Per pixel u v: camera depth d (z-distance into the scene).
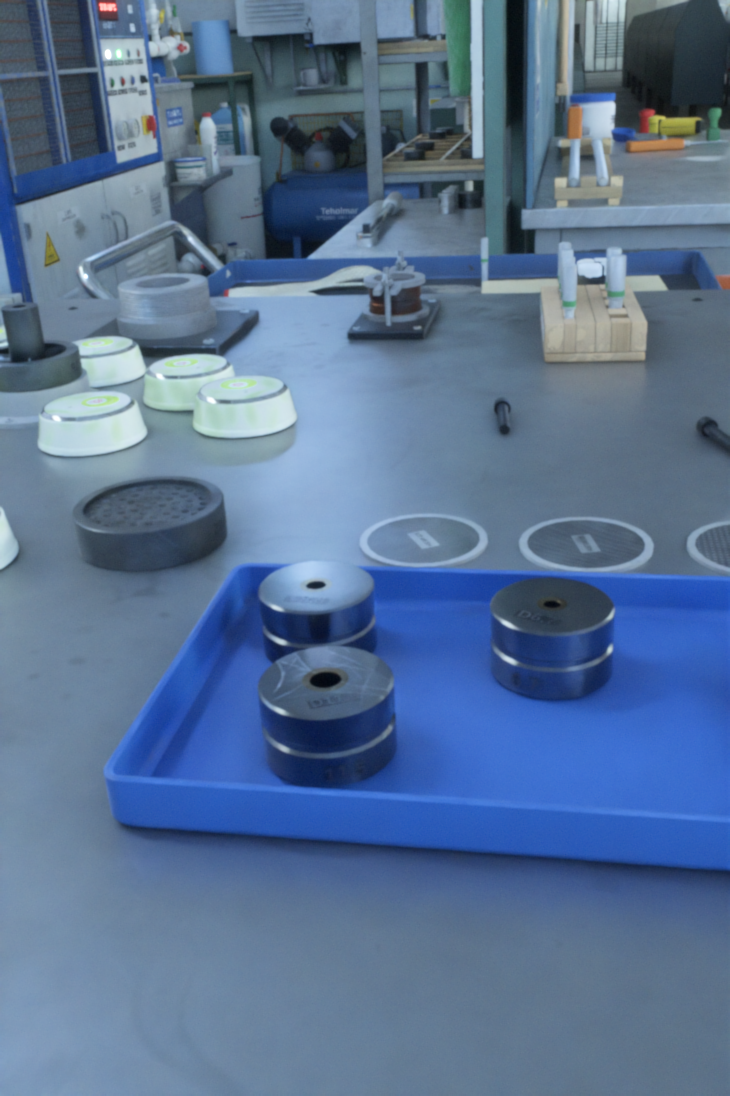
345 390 0.851
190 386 0.817
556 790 0.383
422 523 0.604
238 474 0.694
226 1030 0.300
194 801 0.369
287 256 6.326
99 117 3.600
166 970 0.321
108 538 0.565
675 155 2.277
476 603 0.507
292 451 0.728
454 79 1.645
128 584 0.557
